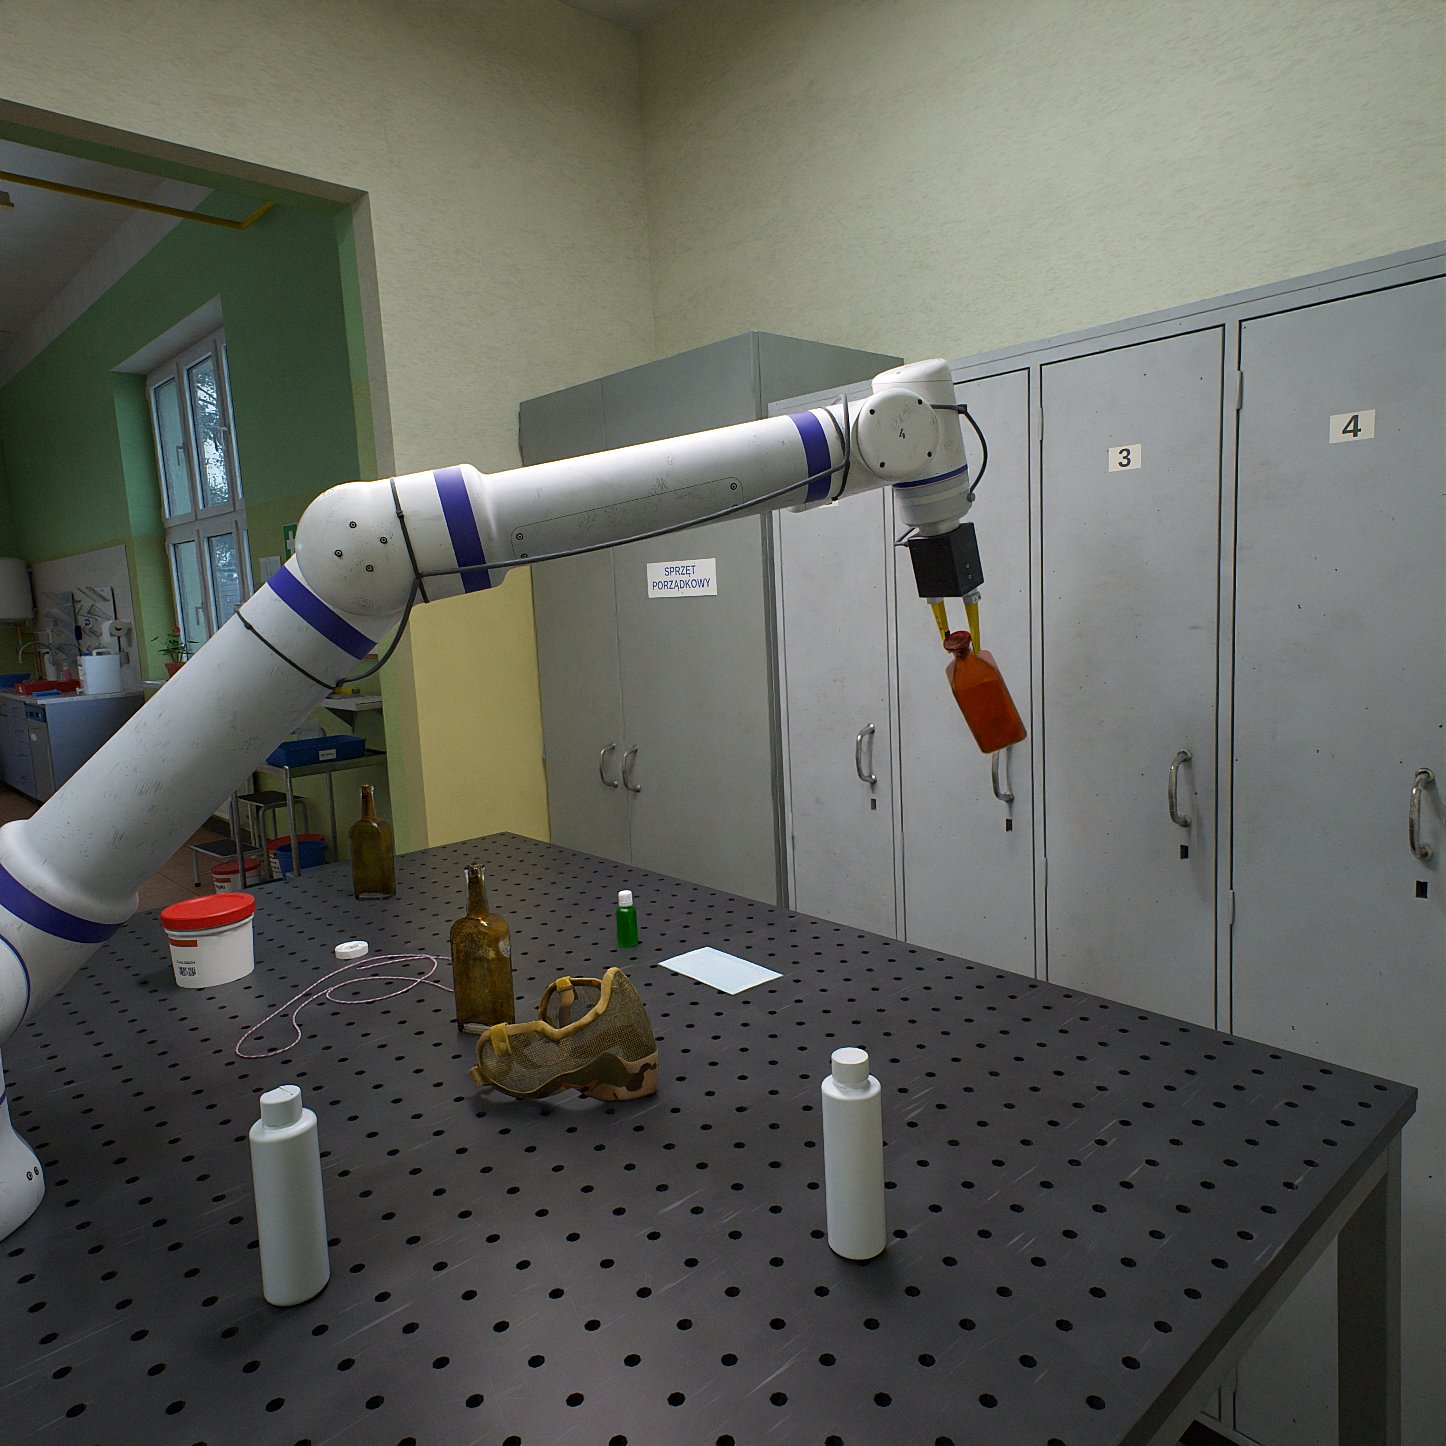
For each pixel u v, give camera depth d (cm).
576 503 104.4
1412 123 168.0
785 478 110.0
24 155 560.1
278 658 110.8
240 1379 77.2
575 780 275.1
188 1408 74.9
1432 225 167.5
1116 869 164.9
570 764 275.9
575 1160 103.4
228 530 650.8
